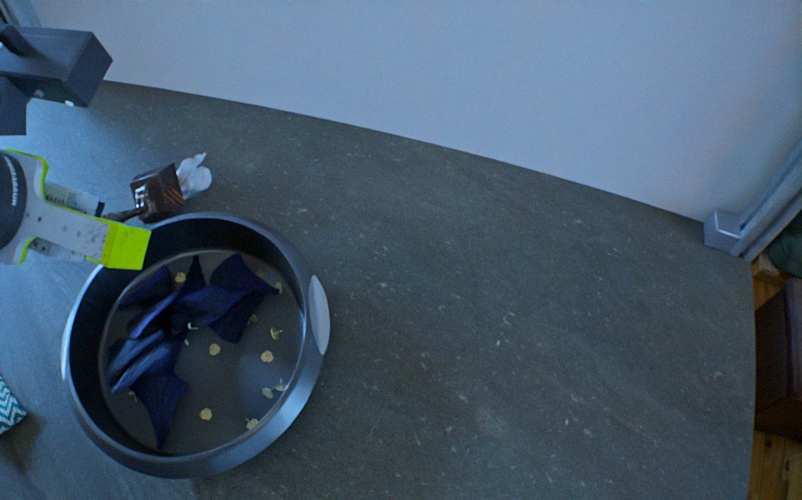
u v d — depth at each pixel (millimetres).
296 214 593
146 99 727
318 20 539
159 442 427
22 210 216
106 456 437
